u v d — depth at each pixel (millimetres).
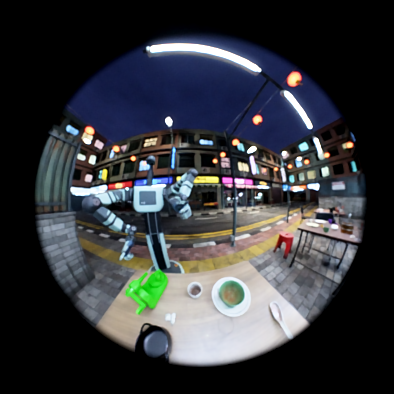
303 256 435
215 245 1538
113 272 425
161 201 557
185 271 824
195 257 1160
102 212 180
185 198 447
